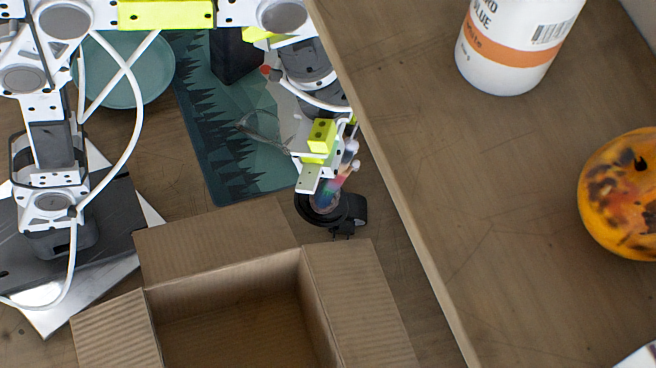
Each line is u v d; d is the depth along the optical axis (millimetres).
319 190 1017
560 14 458
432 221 490
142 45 835
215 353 1025
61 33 683
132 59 852
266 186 1131
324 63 802
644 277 480
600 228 452
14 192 924
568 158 512
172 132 1163
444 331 1053
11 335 1029
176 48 1223
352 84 530
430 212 493
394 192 506
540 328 464
